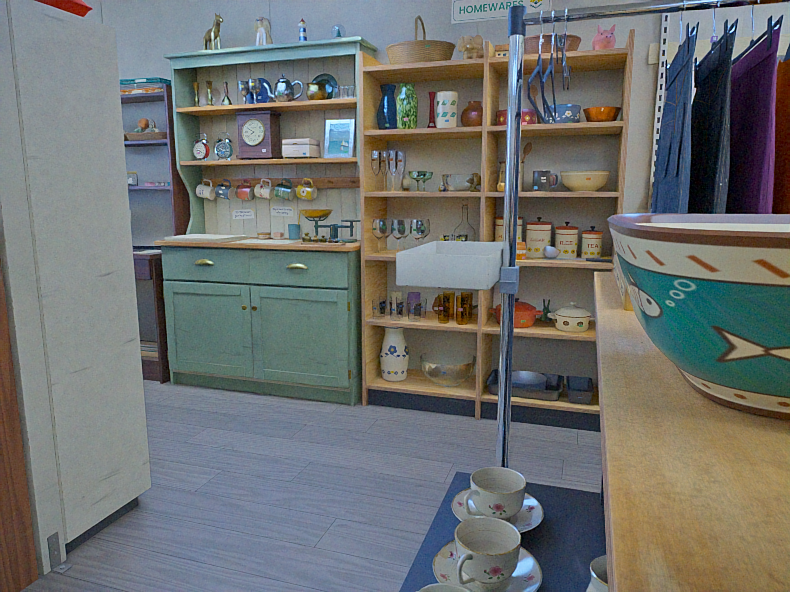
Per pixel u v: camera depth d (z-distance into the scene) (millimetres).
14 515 1632
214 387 3407
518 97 1247
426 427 2826
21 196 1598
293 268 3030
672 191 1089
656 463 272
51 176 1685
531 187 2993
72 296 1776
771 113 942
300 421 2902
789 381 293
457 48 3015
